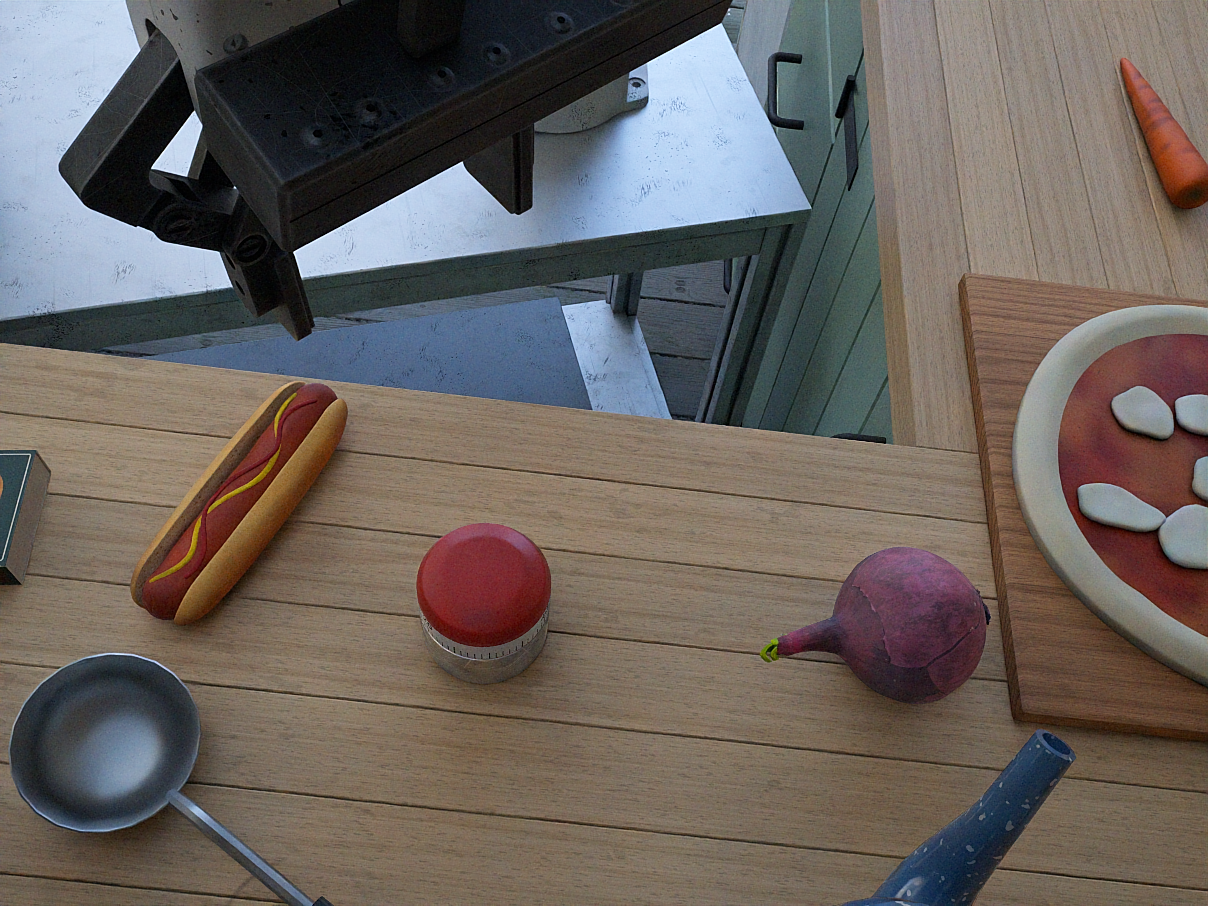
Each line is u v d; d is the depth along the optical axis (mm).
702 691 528
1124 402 614
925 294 682
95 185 257
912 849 495
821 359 995
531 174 353
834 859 490
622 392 1545
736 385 1195
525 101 228
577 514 576
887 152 761
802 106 1256
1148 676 536
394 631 533
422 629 534
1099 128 783
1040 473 581
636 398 1542
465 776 497
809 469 604
